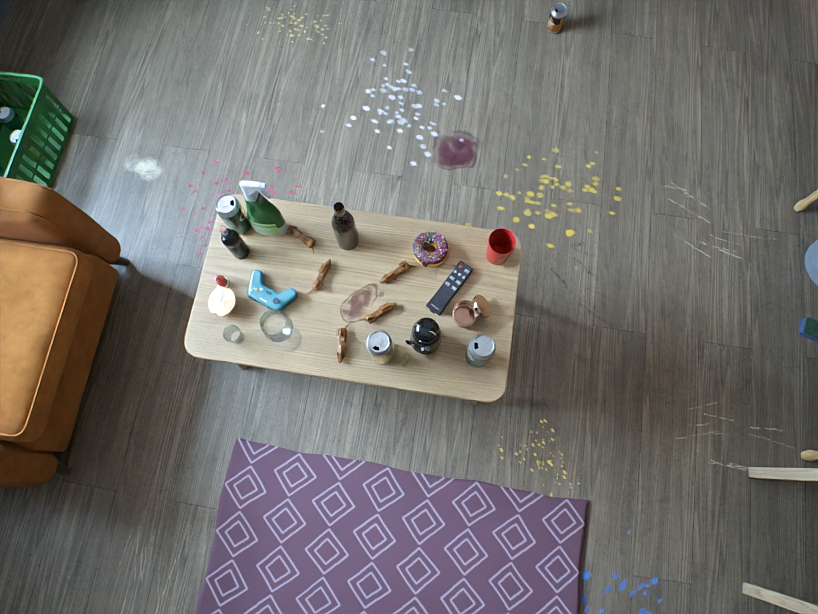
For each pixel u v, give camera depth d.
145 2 2.430
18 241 1.683
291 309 1.607
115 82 2.320
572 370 2.006
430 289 1.624
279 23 2.398
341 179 2.202
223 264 1.642
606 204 2.177
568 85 2.319
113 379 1.992
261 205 1.491
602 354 2.021
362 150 2.235
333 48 2.364
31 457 1.626
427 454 1.928
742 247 2.132
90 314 1.811
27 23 2.403
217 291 1.579
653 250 2.127
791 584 1.817
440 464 1.920
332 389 1.986
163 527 1.862
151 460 1.919
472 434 1.946
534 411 1.968
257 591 1.806
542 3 2.430
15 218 1.553
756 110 2.293
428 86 2.315
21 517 1.866
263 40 2.375
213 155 2.229
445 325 1.596
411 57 2.353
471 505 1.876
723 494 1.894
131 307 2.063
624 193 2.190
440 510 1.873
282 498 1.883
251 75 2.328
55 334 1.608
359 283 1.628
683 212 2.169
